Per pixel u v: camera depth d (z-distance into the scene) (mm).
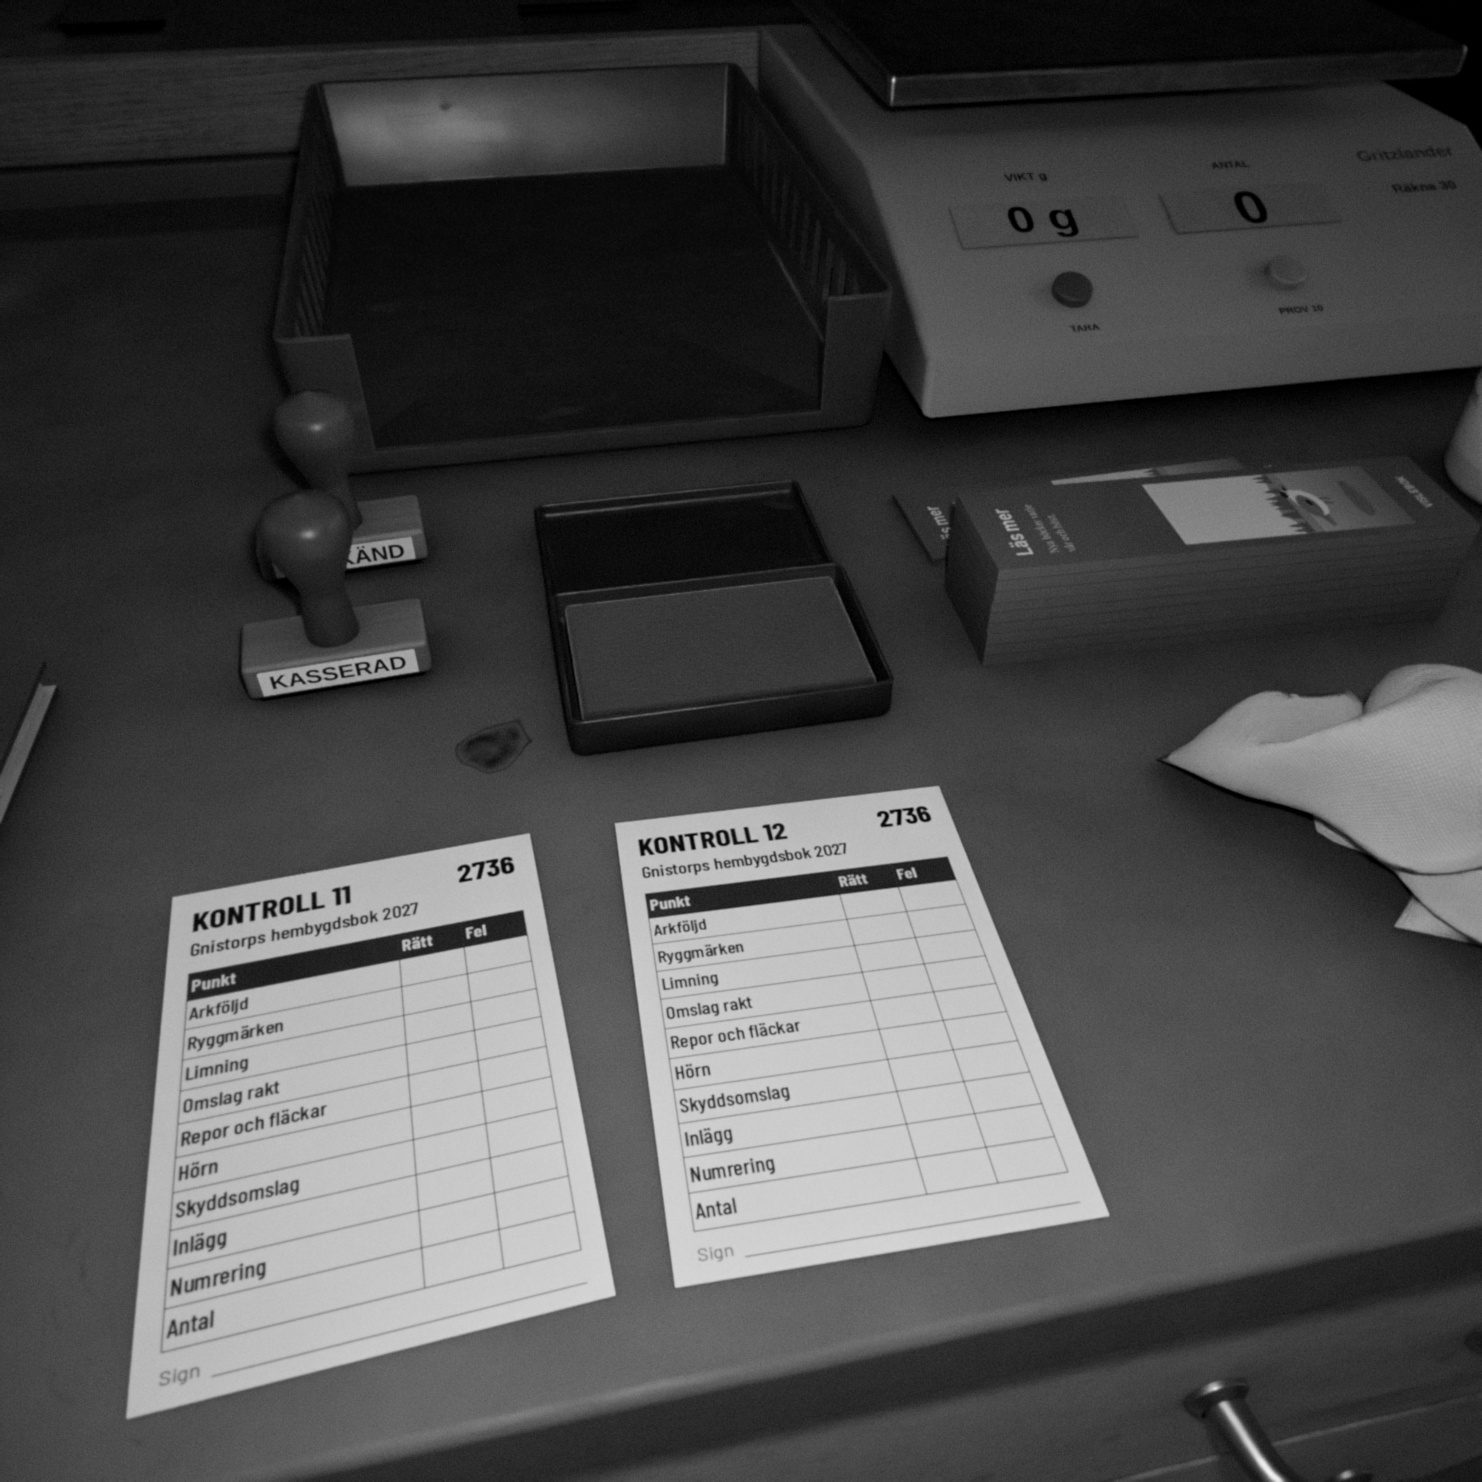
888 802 405
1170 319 568
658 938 364
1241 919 372
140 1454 264
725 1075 331
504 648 461
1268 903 377
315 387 512
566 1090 327
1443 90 2887
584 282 685
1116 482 470
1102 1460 426
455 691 443
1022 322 559
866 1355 282
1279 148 625
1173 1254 298
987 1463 401
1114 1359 359
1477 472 531
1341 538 444
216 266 705
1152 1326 306
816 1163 313
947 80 585
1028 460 562
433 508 528
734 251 719
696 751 422
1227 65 607
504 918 368
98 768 413
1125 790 411
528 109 772
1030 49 610
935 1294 290
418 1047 336
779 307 665
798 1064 334
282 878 378
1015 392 565
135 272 698
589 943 363
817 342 636
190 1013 343
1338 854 391
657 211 762
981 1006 348
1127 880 383
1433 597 472
